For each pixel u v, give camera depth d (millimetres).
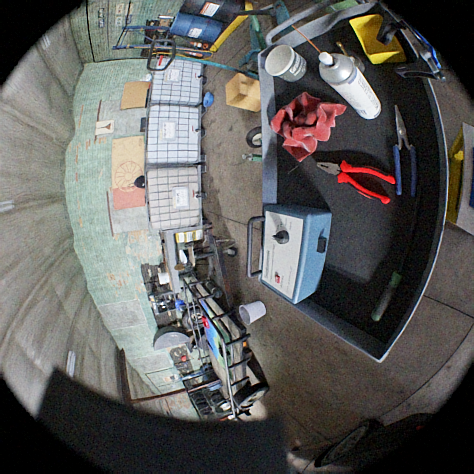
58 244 2108
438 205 139
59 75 900
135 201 3388
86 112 2202
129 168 3138
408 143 165
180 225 3079
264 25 983
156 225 2877
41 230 1529
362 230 305
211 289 2298
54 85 905
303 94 313
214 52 2050
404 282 214
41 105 743
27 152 928
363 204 294
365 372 784
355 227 320
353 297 331
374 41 98
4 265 537
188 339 3748
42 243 1538
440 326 328
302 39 247
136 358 4233
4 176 523
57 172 2057
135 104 2733
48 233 1753
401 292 218
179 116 2549
